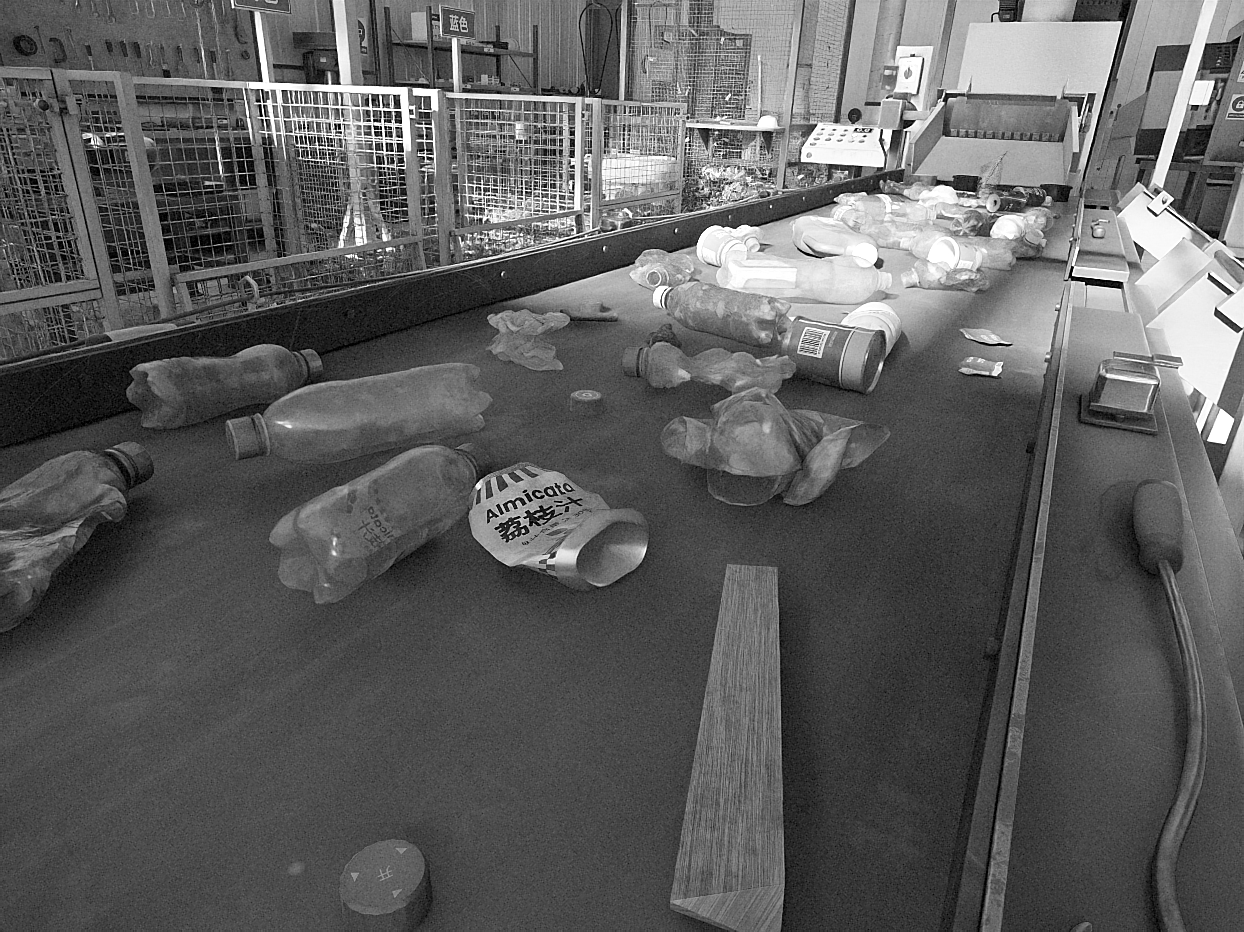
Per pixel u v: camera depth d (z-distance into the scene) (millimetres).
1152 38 11668
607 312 1155
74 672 406
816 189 2492
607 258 1436
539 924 291
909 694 414
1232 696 376
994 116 3589
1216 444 1609
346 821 329
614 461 672
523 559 485
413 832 325
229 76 6431
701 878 291
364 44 7555
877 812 343
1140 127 9944
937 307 1270
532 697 401
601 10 11033
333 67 6778
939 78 5503
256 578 490
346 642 436
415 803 338
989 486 654
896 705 406
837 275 1491
